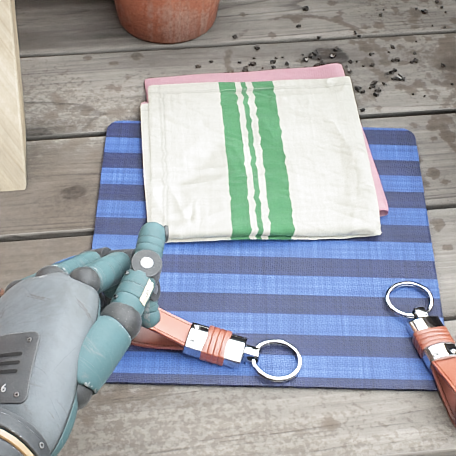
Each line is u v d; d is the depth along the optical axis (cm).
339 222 79.6
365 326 74.5
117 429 68.7
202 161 83.6
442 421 69.9
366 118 89.9
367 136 87.4
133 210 81.1
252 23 97.3
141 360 72.0
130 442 68.1
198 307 75.2
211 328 72.3
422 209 82.1
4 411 55.1
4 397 56.5
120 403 70.0
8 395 56.4
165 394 70.6
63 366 57.4
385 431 69.2
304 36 96.4
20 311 59.6
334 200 81.1
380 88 91.9
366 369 72.1
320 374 71.7
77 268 61.0
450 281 77.8
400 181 84.1
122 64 92.9
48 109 88.8
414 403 70.7
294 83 90.5
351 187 81.7
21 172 82.3
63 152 85.4
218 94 89.2
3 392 56.6
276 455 67.8
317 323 74.5
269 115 87.5
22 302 60.0
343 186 82.0
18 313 59.6
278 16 98.2
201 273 77.2
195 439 68.4
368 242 79.7
